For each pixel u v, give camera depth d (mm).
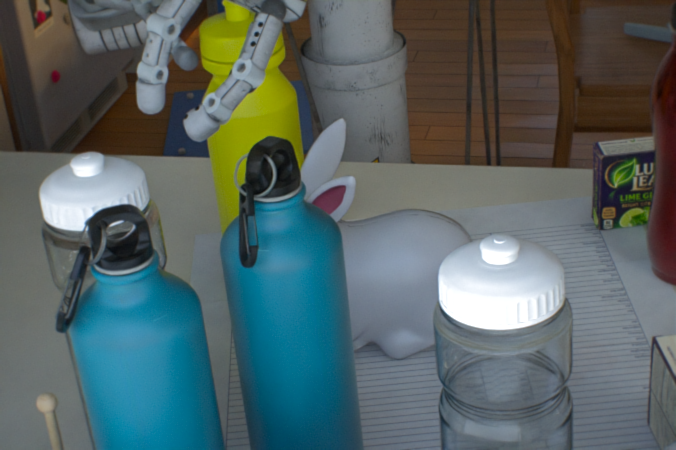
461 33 4004
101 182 806
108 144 3533
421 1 4268
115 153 3482
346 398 829
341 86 1557
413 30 4057
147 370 716
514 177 1242
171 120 3600
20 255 1192
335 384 816
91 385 731
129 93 3818
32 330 1083
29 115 3256
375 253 971
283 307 776
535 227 1159
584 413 932
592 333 1014
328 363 805
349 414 836
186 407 738
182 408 737
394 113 1597
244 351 807
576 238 1137
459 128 3441
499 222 1172
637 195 1128
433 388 971
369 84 1556
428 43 3958
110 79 3631
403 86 1603
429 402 957
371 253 971
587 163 3216
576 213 1174
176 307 721
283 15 827
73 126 3501
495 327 676
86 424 969
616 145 1123
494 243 685
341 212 935
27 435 963
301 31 4128
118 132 3594
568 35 2470
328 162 994
